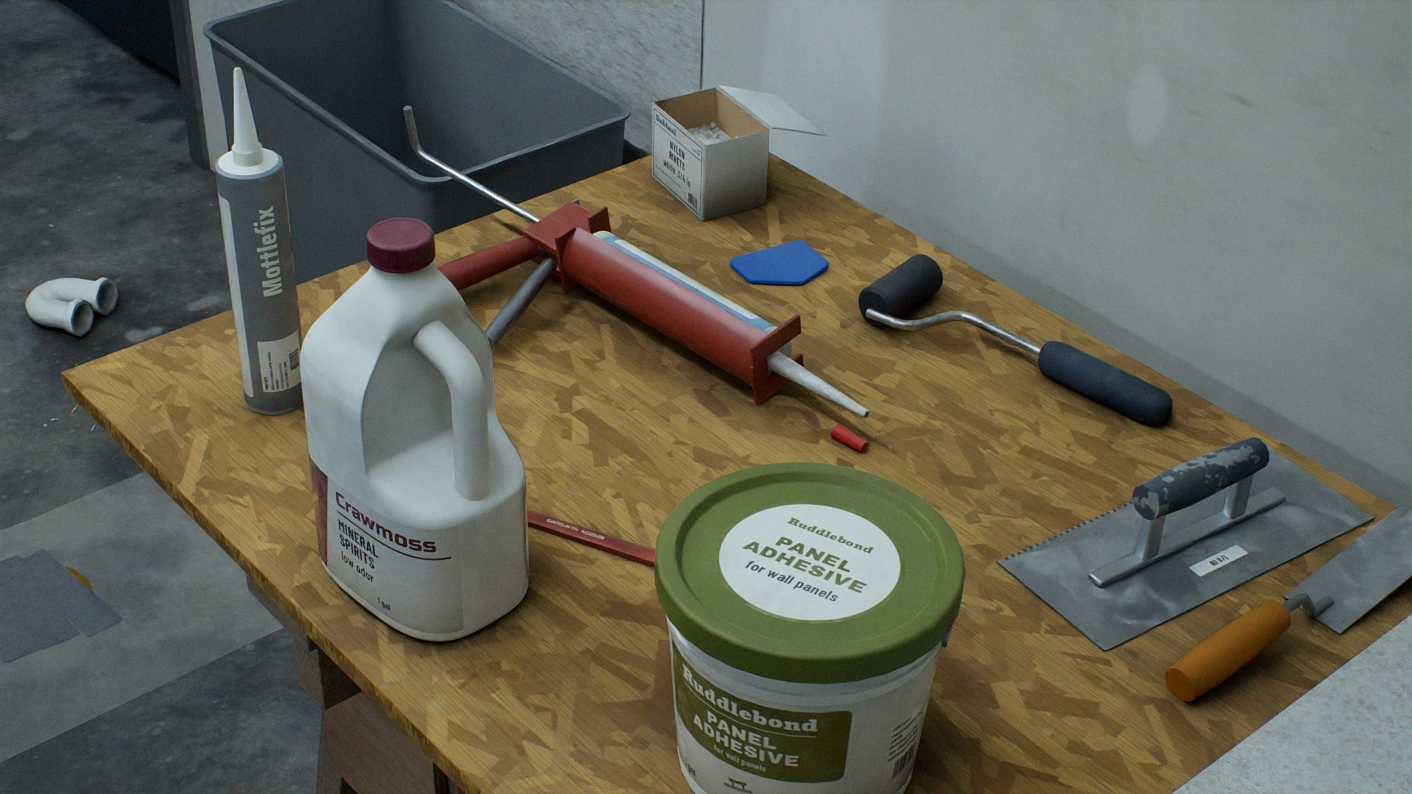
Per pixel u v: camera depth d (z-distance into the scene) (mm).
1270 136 1683
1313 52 1620
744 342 1609
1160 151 1783
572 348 1692
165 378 1640
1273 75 1659
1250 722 1343
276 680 2415
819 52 2095
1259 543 1498
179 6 3282
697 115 1931
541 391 1639
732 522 1244
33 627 2480
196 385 1633
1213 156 1738
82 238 3251
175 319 3061
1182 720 1343
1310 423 1761
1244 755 1314
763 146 1862
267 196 1493
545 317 1731
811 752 1194
